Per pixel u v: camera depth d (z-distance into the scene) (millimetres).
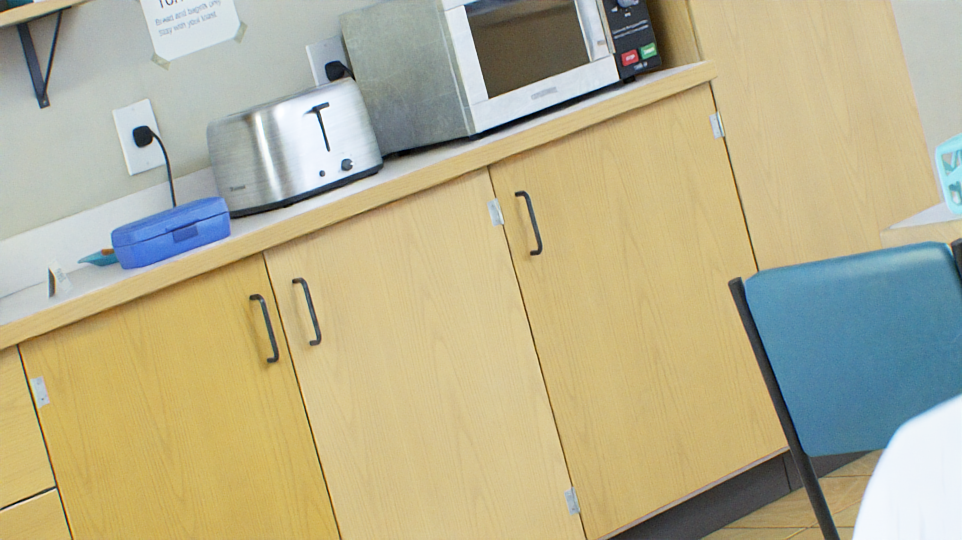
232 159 5686
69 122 5771
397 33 5883
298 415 5365
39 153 5727
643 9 6025
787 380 3409
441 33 5758
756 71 6096
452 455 5563
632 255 5862
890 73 6326
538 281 5716
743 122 6064
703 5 6023
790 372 3401
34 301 5278
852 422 3371
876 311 3277
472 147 5647
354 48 6025
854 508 5855
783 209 6112
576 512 5727
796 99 6157
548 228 5741
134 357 5172
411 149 6152
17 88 5709
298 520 5348
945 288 3199
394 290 5513
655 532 5944
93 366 5122
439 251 5581
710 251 5984
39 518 5038
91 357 5121
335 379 5419
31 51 5728
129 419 5156
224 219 5337
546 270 5730
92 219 5764
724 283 6000
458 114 5787
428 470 5528
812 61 6192
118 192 5825
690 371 5929
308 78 6113
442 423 5555
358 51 6016
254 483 5299
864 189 6254
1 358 5018
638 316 5859
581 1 5930
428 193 5576
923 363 3265
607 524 5773
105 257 5542
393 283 5512
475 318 5620
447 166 5566
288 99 5640
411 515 5497
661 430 5872
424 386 5537
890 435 3342
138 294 5148
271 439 5327
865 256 3258
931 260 3196
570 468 5729
